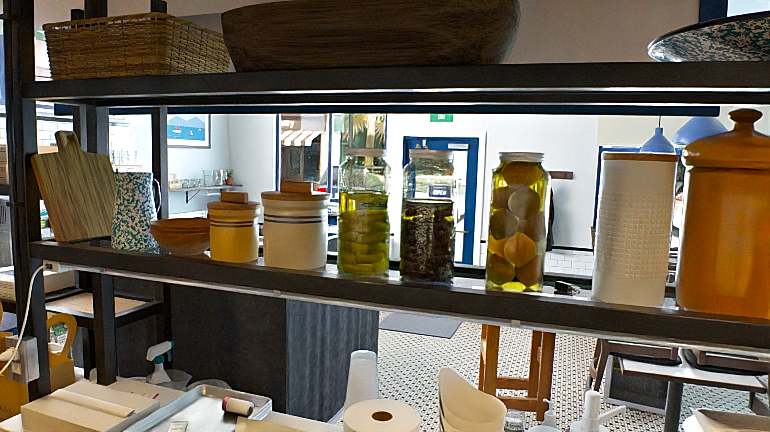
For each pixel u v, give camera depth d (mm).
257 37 1013
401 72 923
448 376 1013
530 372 4056
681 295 906
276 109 1964
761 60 781
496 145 6022
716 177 834
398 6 916
